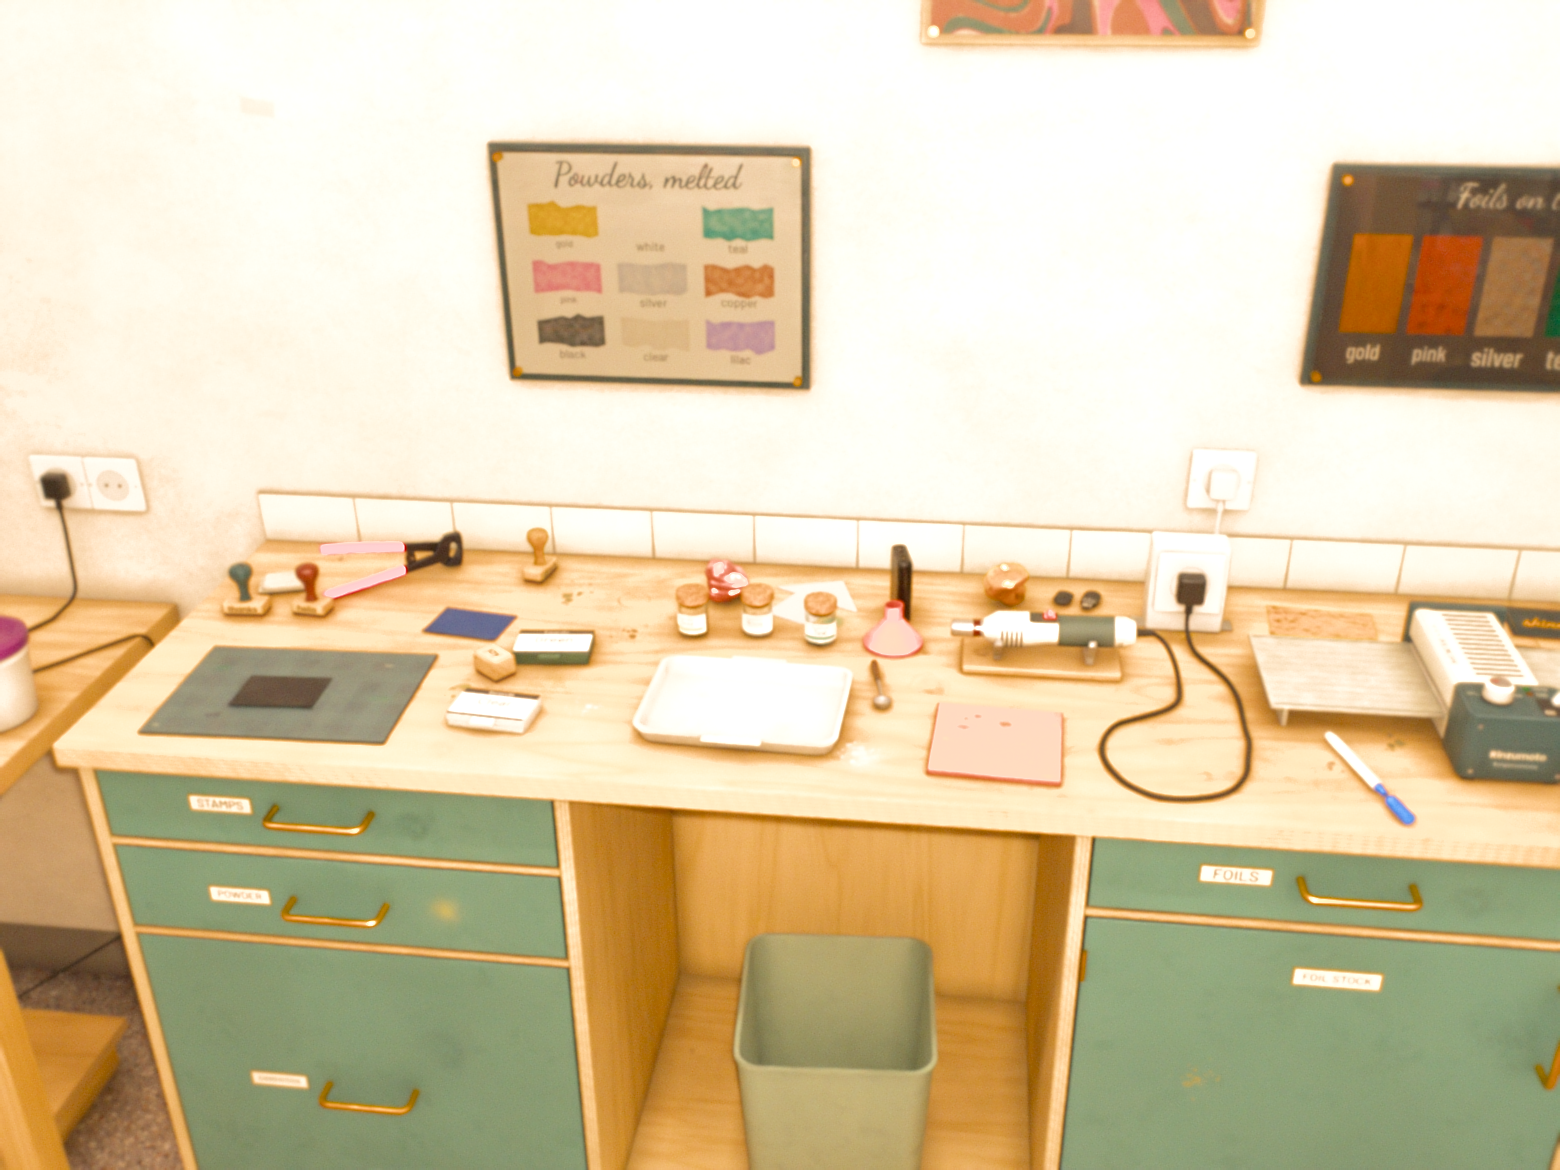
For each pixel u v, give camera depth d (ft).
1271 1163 6.012
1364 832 5.130
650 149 6.242
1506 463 6.425
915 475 6.793
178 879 6.064
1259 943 5.533
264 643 6.399
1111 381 6.481
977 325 6.444
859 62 6.020
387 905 5.972
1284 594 6.745
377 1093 6.477
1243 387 6.420
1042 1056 6.570
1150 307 6.316
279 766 5.592
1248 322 6.292
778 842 7.772
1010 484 6.754
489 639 6.417
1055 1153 6.135
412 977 6.145
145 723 5.796
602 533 7.098
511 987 6.101
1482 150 5.875
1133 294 6.300
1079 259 6.263
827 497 6.897
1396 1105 5.797
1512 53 5.706
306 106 6.383
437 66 6.238
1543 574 6.601
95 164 6.618
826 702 5.901
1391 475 6.512
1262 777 5.431
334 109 6.373
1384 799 5.301
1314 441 6.487
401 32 6.194
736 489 6.936
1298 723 5.761
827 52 6.018
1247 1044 5.754
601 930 6.287
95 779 5.886
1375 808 5.253
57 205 6.727
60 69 6.445
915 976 7.081
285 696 5.967
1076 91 5.966
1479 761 5.344
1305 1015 5.656
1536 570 6.597
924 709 5.874
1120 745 5.630
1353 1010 5.617
